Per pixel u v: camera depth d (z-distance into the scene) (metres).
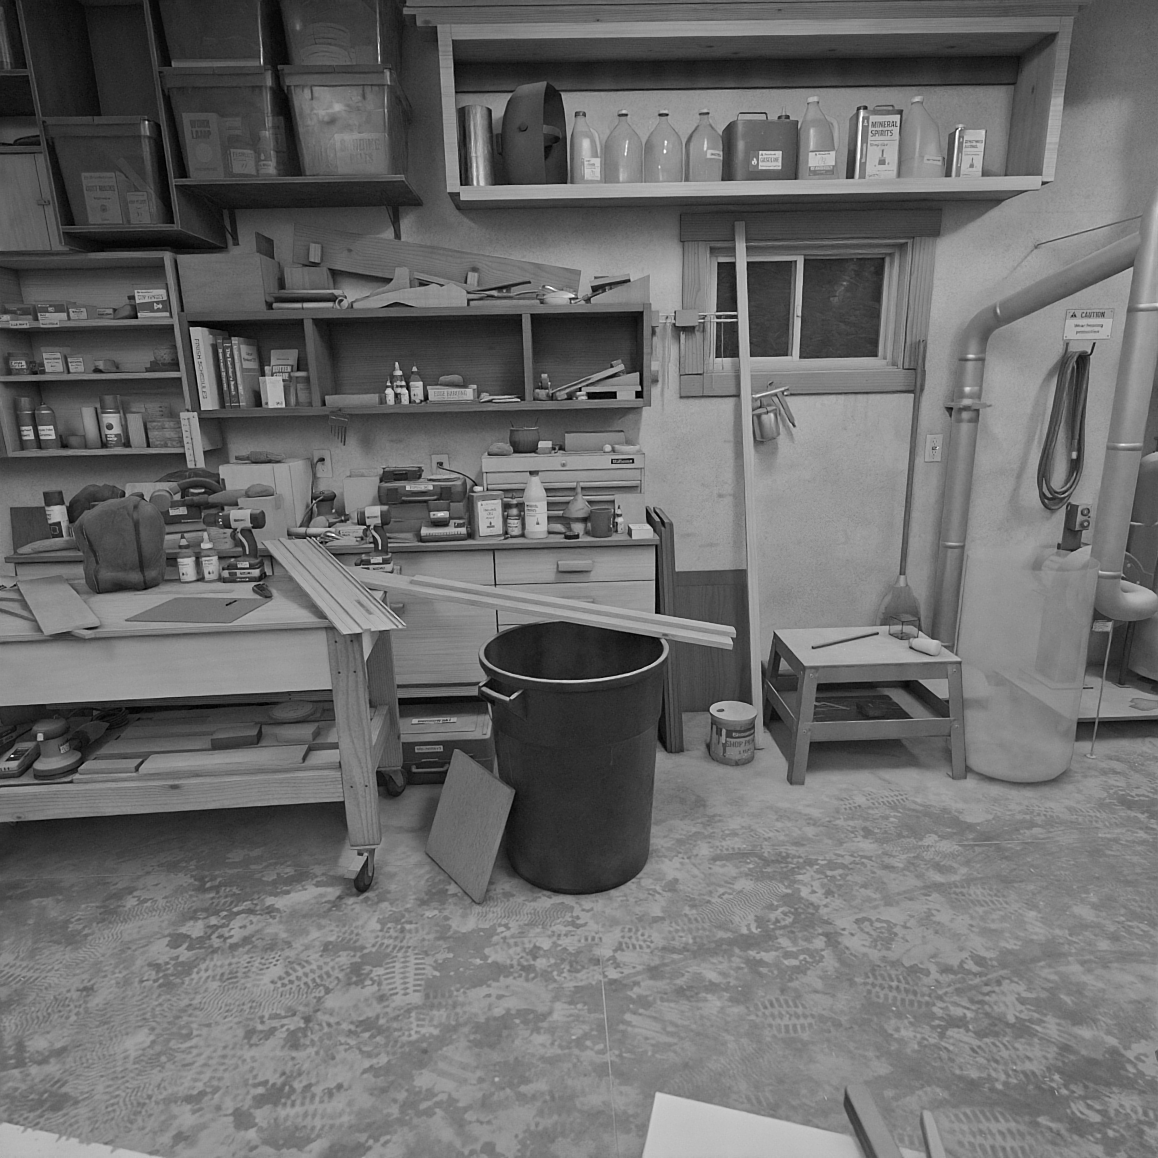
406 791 2.851
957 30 2.652
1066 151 3.034
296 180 2.618
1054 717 3.329
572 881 2.238
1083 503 3.076
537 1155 1.502
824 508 3.369
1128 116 3.009
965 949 2.009
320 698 2.951
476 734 2.888
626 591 2.866
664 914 2.166
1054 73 2.695
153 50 2.509
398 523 2.996
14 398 2.959
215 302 2.869
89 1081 1.685
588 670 2.577
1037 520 3.411
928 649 2.806
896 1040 1.741
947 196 2.985
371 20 2.610
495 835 2.221
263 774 2.225
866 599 3.481
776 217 3.045
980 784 2.806
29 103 2.767
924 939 2.048
